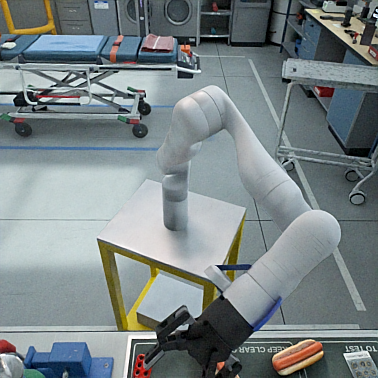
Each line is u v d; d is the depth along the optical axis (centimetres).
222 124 65.4
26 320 178.3
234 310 49.4
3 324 176.3
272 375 76.0
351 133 290.5
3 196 254.0
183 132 65.9
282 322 180.9
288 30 537.3
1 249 214.8
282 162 285.0
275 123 352.6
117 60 275.7
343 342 82.2
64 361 69.3
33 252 213.5
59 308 184.1
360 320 182.8
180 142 72.8
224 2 559.8
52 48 278.1
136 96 340.3
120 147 310.0
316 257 49.0
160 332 49.4
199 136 64.4
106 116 307.0
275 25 541.5
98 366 75.7
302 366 75.2
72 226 231.7
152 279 182.5
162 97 395.2
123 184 268.5
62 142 314.3
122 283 197.4
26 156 295.4
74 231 228.2
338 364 78.2
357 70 225.6
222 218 128.2
